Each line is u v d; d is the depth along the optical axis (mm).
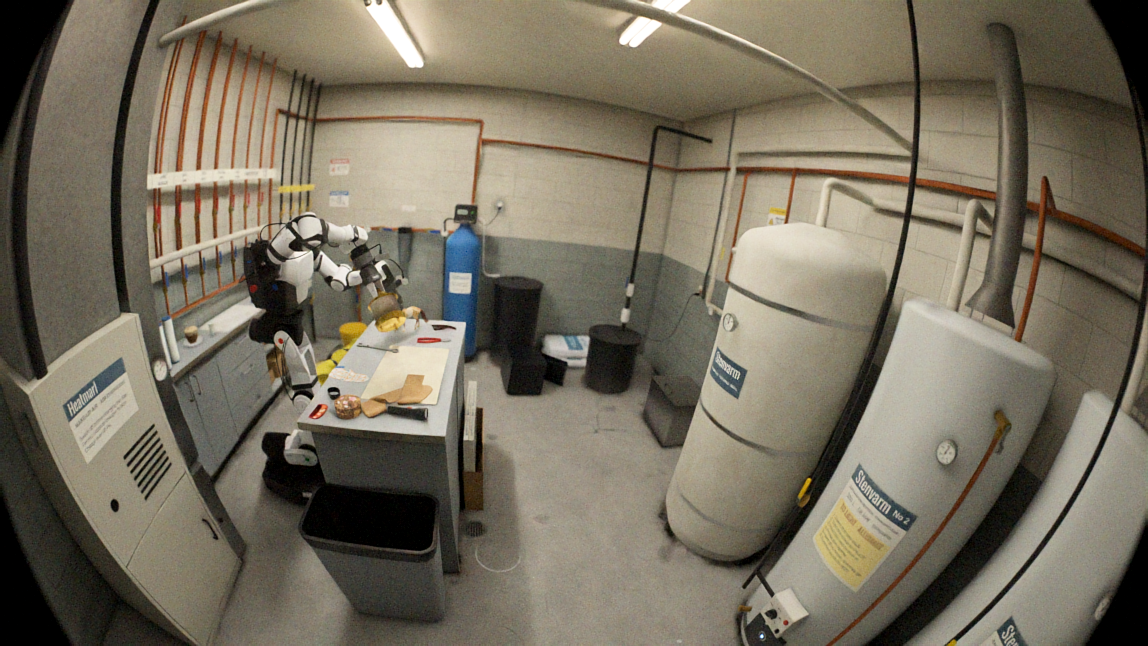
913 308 811
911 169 704
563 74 2581
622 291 4065
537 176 3467
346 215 3174
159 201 1022
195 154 1280
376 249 3363
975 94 739
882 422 858
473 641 1134
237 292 2039
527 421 2810
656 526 1937
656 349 4038
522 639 1188
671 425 2652
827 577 882
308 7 1121
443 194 3336
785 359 1319
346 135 2900
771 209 2308
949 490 588
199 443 1267
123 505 414
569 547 1738
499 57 2260
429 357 1684
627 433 2831
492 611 1301
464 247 3148
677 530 1863
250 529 1244
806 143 1926
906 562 657
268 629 807
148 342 719
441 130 3116
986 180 812
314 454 1590
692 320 3337
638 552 1744
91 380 380
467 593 1367
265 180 2204
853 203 1616
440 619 1200
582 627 1284
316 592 1106
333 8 1214
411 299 3614
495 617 1274
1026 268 668
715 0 1133
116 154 426
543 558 1646
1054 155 422
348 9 1269
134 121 443
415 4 1355
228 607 781
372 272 1389
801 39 1218
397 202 3259
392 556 944
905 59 936
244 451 1726
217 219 1674
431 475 1237
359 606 1073
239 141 1715
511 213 3542
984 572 430
